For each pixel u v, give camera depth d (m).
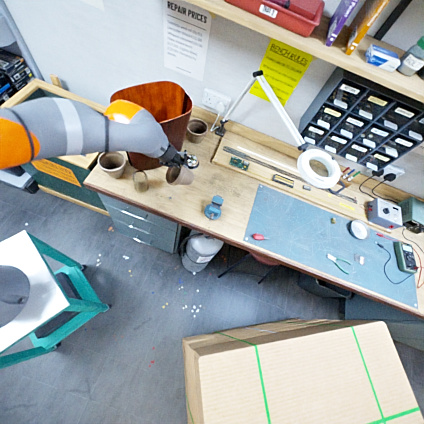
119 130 0.581
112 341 1.483
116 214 1.323
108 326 1.514
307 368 0.896
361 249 1.160
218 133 1.292
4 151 0.417
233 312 1.712
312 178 0.826
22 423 1.243
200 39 0.975
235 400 0.804
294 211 1.177
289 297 1.850
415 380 1.769
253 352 0.881
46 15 1.106
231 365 0.848
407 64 0.685
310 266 1.060
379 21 0.754
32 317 0.821
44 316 0.830
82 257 1.664
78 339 1.452
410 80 0.704
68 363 1.391
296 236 1.115
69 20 1.091
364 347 0.977
